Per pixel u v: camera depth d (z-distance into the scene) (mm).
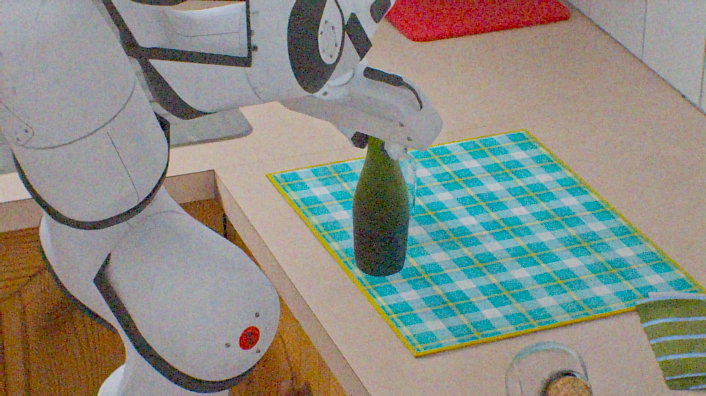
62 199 1543
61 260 1650
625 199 2314
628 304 2098
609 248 2204
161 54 1817
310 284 2134
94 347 2443
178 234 1614
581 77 2618
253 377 2419
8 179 2343
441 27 2742
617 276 2150
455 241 2215
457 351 2018
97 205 1543
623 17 2691
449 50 2692
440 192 2319
